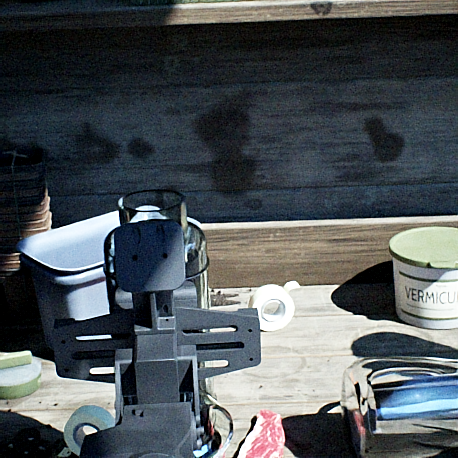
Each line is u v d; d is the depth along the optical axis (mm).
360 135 1653
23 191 1562
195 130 1655
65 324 889
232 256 1682
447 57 1613
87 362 901
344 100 1637
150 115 1649
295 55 1616
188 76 1628
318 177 1675
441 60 1615
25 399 1422
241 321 893
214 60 1620
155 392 835
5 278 1601
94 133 1659
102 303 1476
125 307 921
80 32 1611
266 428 1317
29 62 1626
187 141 1660
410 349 1503
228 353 905
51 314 1503
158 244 833
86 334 908
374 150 1660
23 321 1627
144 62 1623
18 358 1441
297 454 1288
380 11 1404
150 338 849
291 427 1340
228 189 1685
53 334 889
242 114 1646
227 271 1689
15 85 1637
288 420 1355
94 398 1421
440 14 1404
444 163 1665
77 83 1634
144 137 1660
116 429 759
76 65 1626
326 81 1631
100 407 1287
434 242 1575
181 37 1610
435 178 1672
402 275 1549
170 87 1637
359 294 1663
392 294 1659
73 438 1287
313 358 1493
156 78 1630
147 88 1638
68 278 1427
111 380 909
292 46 1612
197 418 800
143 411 792
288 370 1466
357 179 1675
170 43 1614
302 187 1683
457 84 1627
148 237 833
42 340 1571
